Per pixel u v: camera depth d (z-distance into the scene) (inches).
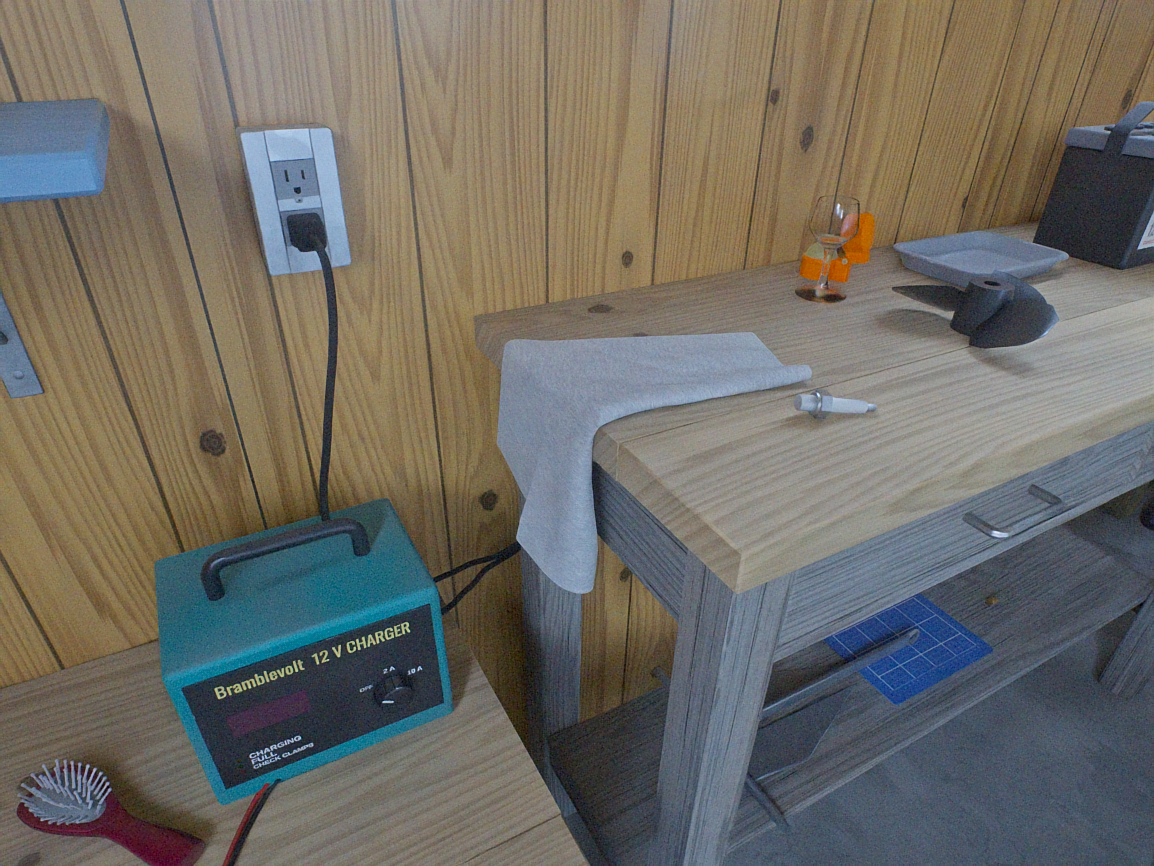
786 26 30.33
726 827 27.65
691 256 33.81
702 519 18.21
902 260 36.54
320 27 22.32
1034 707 54.26
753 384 23.96
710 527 17.95
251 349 26.05
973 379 25.36
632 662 47.74
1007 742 51.59
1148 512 57.23
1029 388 24.82
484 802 23.94
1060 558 54.79
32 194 12.91
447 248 27.84
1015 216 44.66
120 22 19.95
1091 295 33.41
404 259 27.22
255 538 25.12
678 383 23.96
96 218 21.87
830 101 33.37
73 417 24.23
